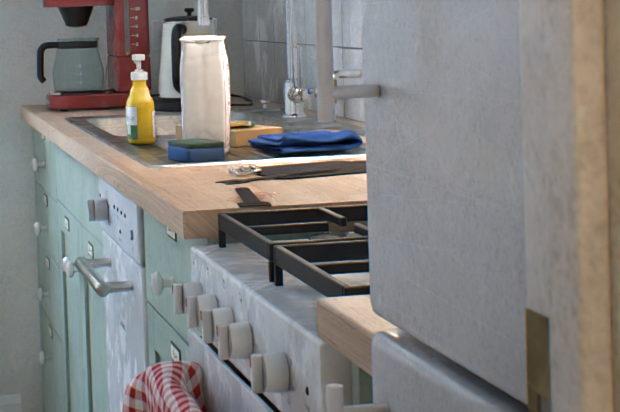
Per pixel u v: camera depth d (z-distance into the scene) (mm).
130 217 2549
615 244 498
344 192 2119
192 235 1987
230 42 4335
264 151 2770
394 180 1098
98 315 3122
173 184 2279
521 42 565
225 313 1741
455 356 997
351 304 1347
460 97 967
